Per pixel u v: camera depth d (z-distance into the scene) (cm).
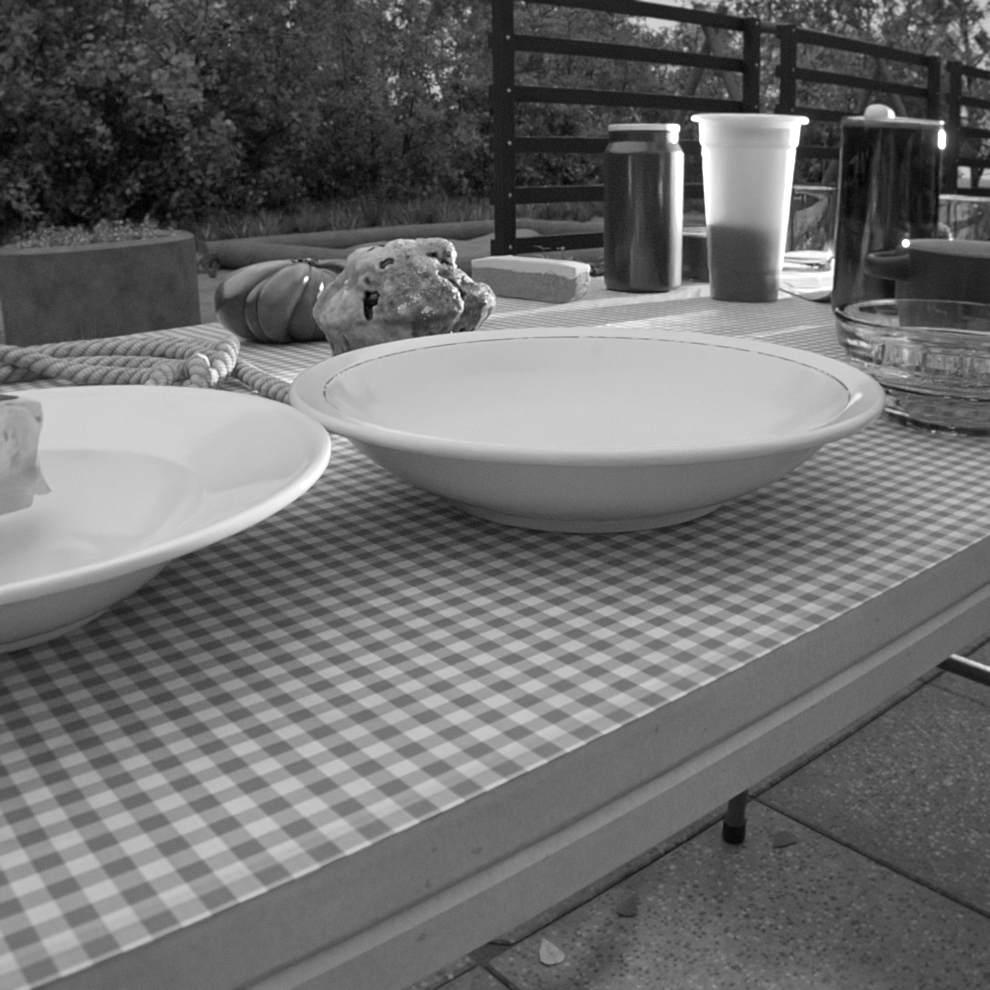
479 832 20.2
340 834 18.5
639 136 86.6
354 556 31.7
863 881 125.1
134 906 16.5
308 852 18.0
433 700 23.2
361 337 50.5
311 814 19.1
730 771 25.8
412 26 1451.1
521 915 21.9
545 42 248.0
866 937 115.2
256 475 28.3
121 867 17.5
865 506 35.5
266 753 21.1
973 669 101.7
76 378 56.8
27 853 17.7
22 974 14.7
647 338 44.9
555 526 33.2
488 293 52.5
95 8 1204.6
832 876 126.5
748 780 26.6
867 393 33.8
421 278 50.4
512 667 24.7
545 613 27.6
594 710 22.7
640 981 110.7
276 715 22.6
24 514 32.5
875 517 34.4
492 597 28.7
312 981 18.4
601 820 23.0
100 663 25.0
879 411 31.6
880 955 112.1
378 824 18.8
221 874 17.4
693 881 127.1
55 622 24.1
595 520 32.4
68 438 34.2
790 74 305.0
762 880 126.6
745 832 136.4
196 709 22.9
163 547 21.0
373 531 33.8
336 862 18.1
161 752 21.1
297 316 66.6
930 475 38.9
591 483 28.9
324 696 23.4
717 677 24.0
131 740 21.6
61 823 18.6
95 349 64.5
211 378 51.1
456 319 50.6
